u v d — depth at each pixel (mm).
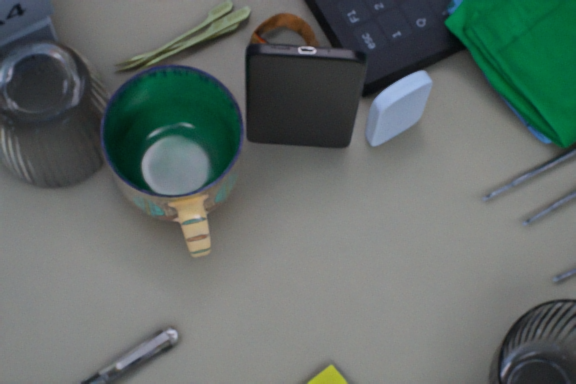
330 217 799
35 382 762
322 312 780
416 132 819
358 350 773
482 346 775
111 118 737
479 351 774
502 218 802
